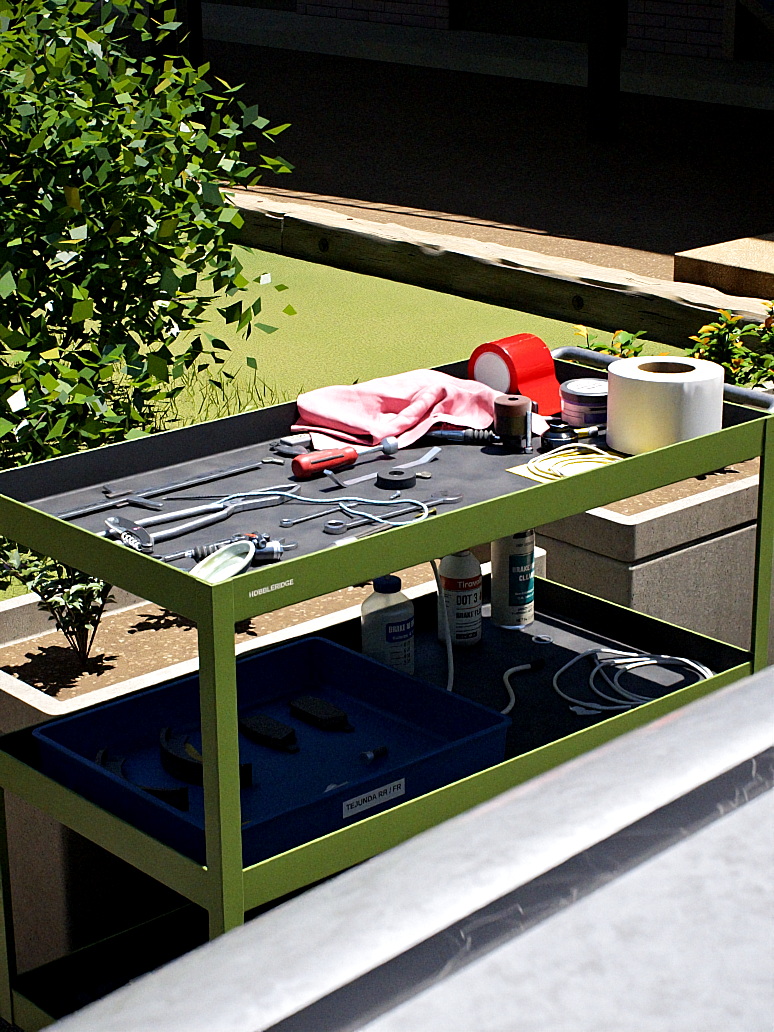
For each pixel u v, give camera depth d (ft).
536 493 8.497
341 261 24.504
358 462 9.361
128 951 9.818
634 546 11.922
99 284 16.178
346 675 9.768
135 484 9.093
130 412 15.384
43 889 9.902
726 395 9.878
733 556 12.553
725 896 1.583
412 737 9.360
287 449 9.456
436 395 9.823
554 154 29.431
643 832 1.726
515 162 28.834
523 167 28.451
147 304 16.070
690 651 10.129
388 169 28.393
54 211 15.898
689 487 13.092
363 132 31.453
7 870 9.257
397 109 33.663
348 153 29.661
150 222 15.836
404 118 32.744
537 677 10.011
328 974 1.585
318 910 1.745
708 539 12.367
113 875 9.928
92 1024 1.628
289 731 9.300
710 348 13.116
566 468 9.240
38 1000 9.523
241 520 8.634
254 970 1.632
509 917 1.611
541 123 32.139
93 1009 1.697
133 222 15.829
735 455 9.304
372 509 8.751
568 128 31.648
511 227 24.594
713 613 12.553
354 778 8.978
